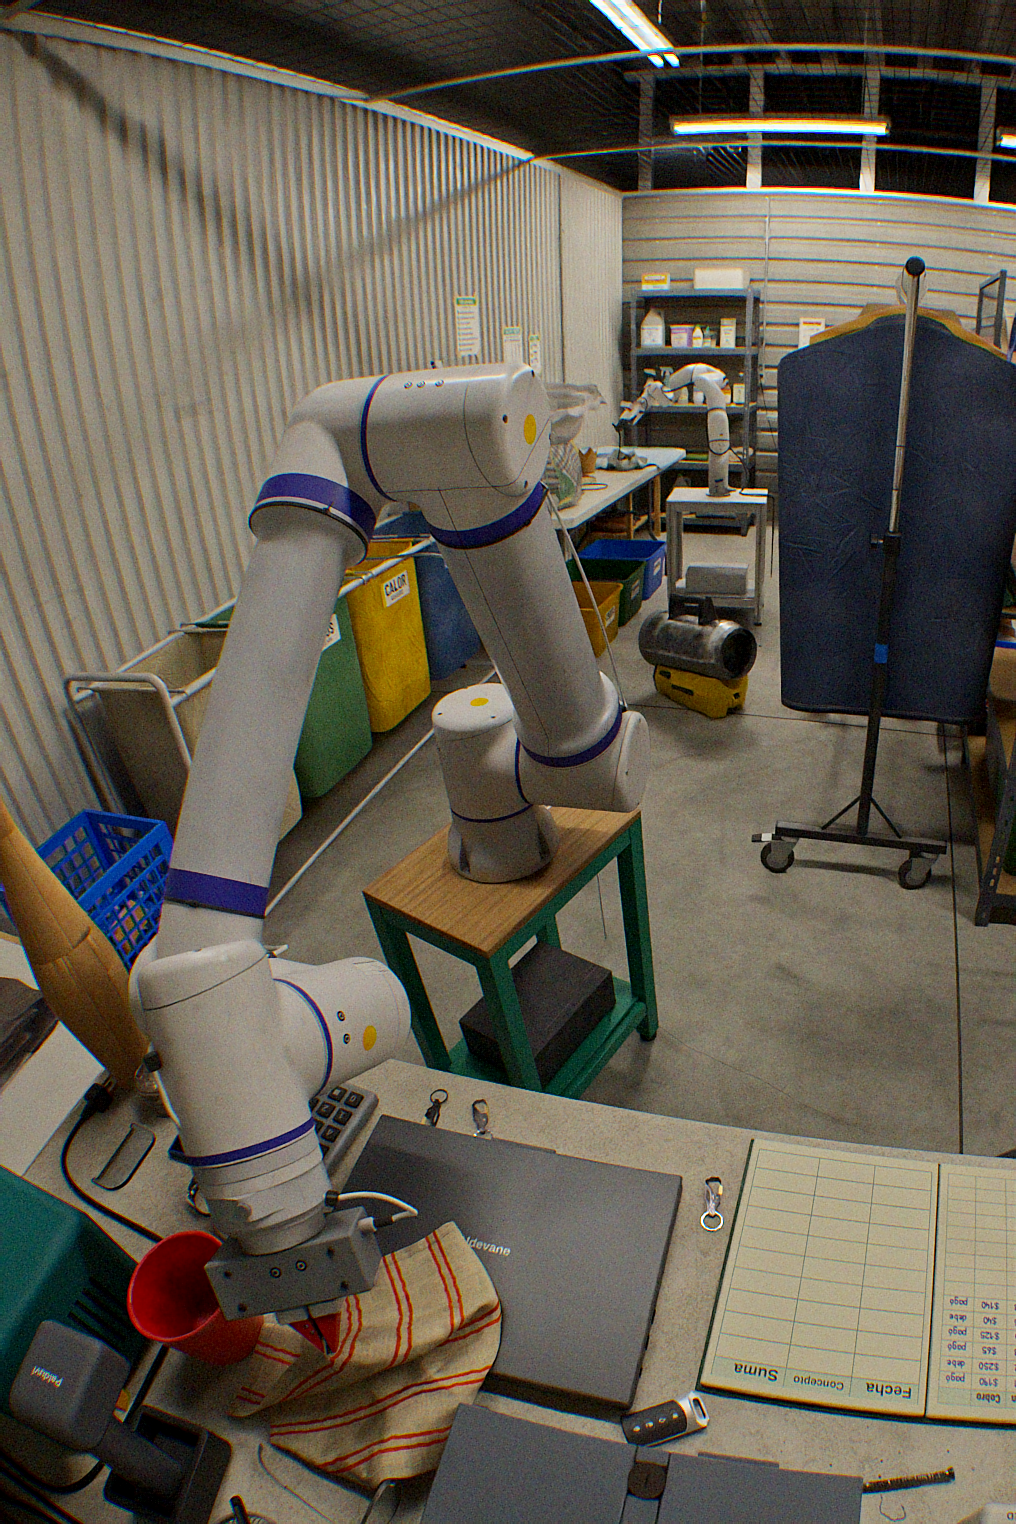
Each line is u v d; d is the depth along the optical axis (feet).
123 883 5.517
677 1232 2.313
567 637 3.087
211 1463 1.446
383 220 7.482
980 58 5.699
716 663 9.675
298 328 6.775
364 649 7.598
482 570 2.595
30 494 4.255
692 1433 1.802
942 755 9.741
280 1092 1.534
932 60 11.490
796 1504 1.444
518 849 4.229
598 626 11.509
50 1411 1.055
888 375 5.226
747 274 14.804
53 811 5.010
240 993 1.502
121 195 4.088
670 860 7.846
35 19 2.590
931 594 6.145
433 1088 2.687
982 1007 6.397
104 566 5.150
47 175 3.352
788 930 7.092
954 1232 2.295
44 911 2.021
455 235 9.106
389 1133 2.418
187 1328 1.770
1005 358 5.045
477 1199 2.259
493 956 3.881
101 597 5.224
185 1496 1.317
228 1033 1.458
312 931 6.747
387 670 7.958
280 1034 1.595
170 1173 2.233
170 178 4.448
